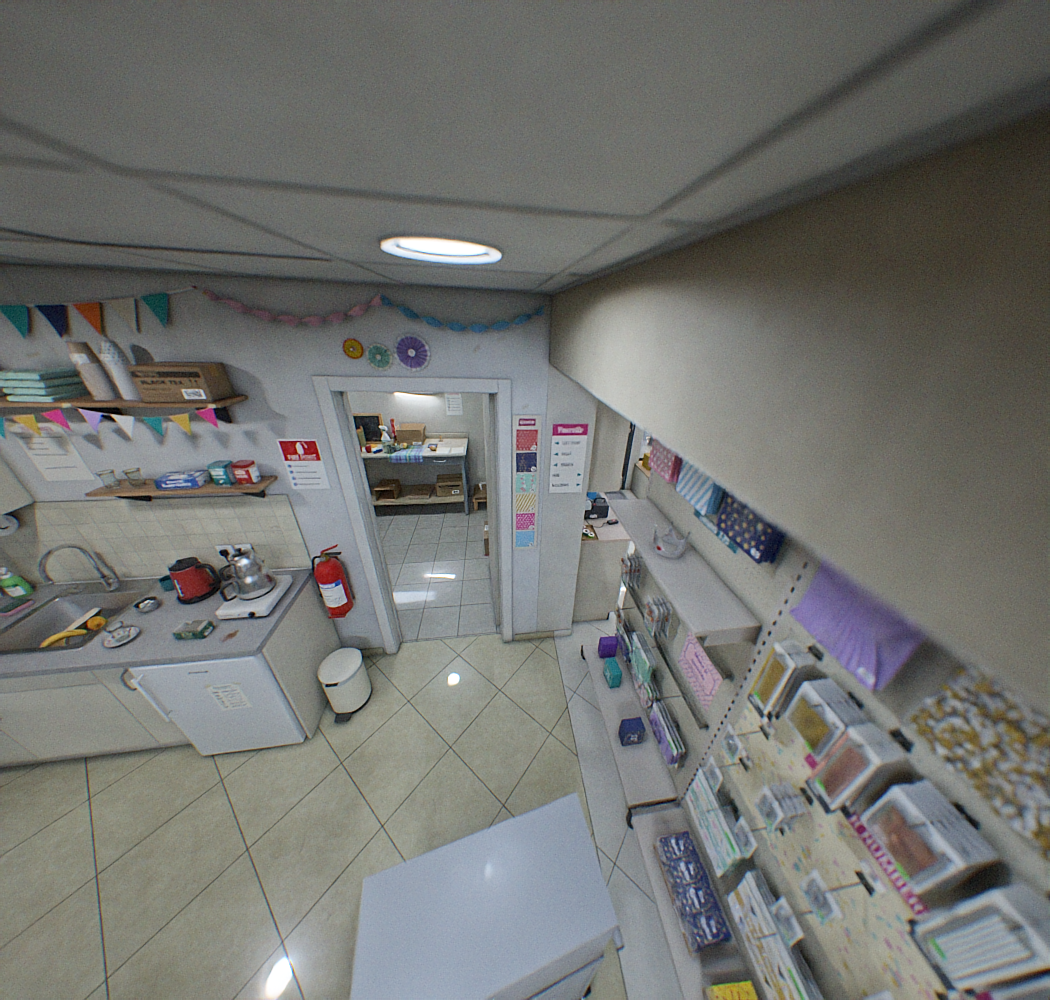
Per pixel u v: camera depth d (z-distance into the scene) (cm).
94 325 139.9
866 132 21.9
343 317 149.8
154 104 22.4
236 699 173.2
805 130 21.5
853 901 87.1
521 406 183.3
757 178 29.2
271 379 159.7
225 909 145.1
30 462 161.3
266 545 199.2
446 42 16.4
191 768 188.8
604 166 28.5
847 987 89.4
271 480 177.0
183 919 142.3
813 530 32.4
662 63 17.2
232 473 168.9
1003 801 55.5
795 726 91.8
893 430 25.7
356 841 165.3
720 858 128.5
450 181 32.9
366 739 205.1
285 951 136.3
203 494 180.5
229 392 155.8
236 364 154.8
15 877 150.8
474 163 28.9
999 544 20.4
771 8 14.1
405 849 163.5
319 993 128.1
